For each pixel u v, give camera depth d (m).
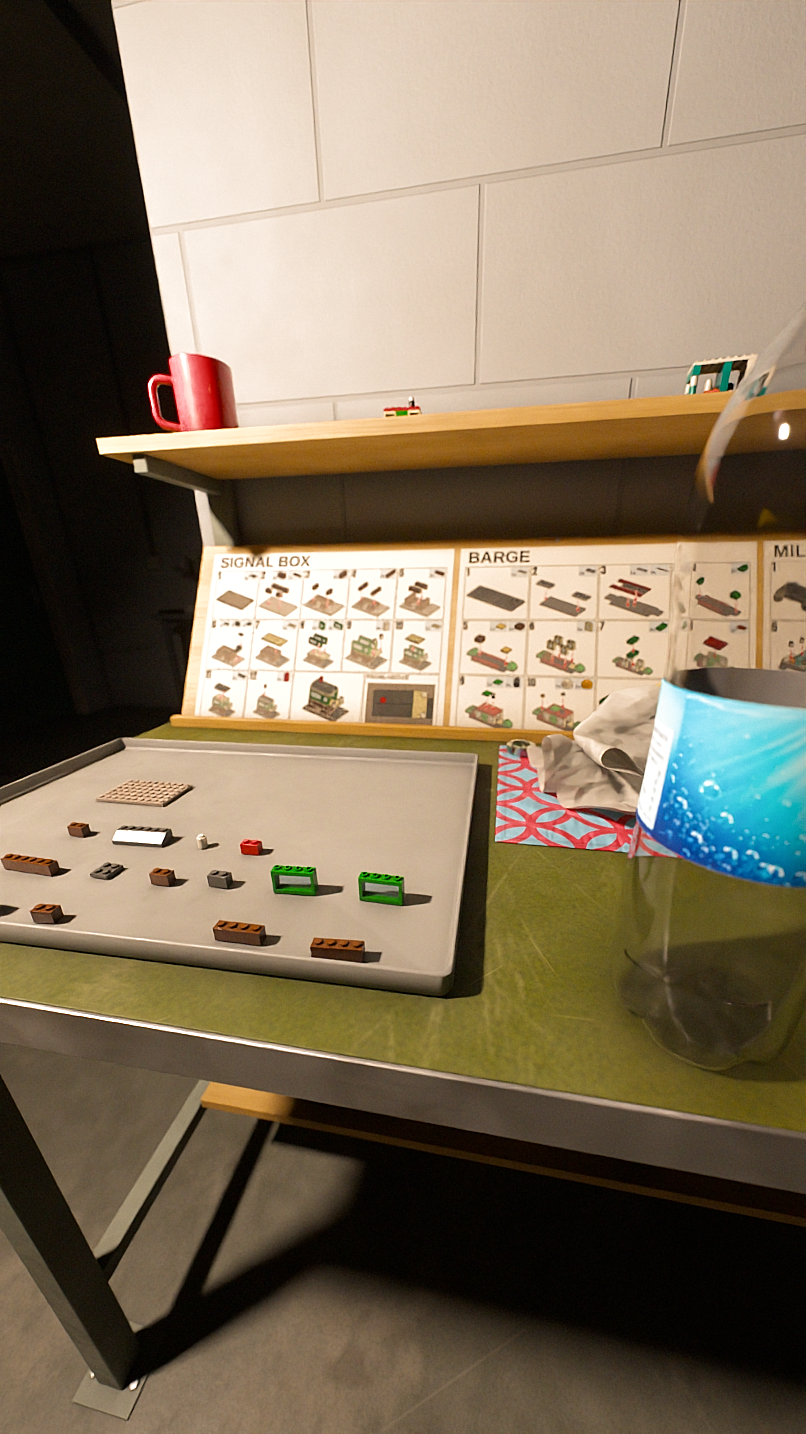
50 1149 0.931
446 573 0.720
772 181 0.560
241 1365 0.671
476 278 0.641
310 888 0.334
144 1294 0.739
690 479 0.682
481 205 0.614
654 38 0.536
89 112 2.184
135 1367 0.668
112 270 3.072
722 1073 0.213
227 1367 0.669
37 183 2.565
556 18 0.544
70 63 1.978
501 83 0.570
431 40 0.567
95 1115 0.990
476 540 0.719
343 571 0.749
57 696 3.907
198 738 0.686
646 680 0.652
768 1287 0.738
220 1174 0.888
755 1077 0.211
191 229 0.678
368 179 0.624
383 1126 0.749
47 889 0.344
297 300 0.686
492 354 0.669
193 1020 0.242
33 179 2.540
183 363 0.590
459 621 0.707
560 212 0.603
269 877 0.355
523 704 0.676
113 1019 0.244
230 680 0.758
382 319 0.677
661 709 0.195
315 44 0.586
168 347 3.179
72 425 3.480
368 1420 0.626
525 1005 0.249
